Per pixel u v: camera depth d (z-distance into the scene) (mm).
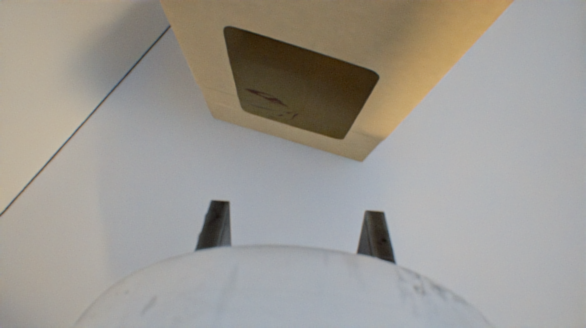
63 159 307
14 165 278
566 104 326
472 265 298
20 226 296
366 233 87
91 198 301
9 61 223
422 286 58
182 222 299
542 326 290
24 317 283
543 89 328
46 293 287
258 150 312
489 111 323
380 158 313
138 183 305
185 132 314
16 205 299
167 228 298
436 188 309
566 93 328
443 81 328
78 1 237
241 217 301
